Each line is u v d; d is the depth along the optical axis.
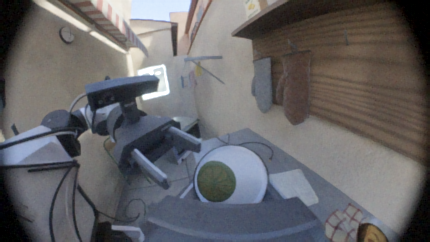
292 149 0.455
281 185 0.322
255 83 0.542
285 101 0.383
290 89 0.341
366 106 0.103
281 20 0.239
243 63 0.672
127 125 0.129
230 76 0.901
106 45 0.997
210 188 0.093
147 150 0.128
